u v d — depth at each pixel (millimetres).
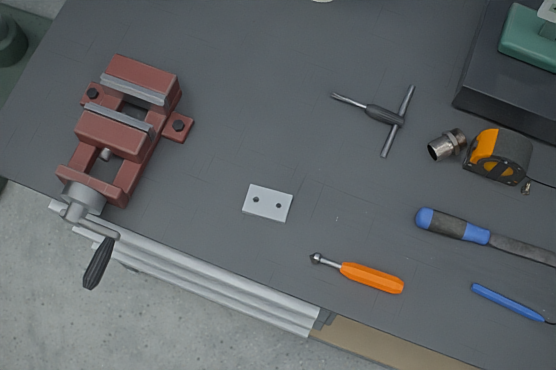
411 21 1031
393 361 1533
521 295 900
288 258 914
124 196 908
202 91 990
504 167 893
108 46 1013
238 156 959
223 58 1007
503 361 872
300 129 972
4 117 975
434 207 938
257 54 1010
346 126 974
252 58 1008
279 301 955
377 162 958
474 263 913
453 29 1028
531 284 904
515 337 882
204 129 971
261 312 1209
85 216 895
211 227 926
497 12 952
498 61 927
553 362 871
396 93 992
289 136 969
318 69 1003
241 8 1035
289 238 922
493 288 902
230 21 1028
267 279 904
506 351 876
